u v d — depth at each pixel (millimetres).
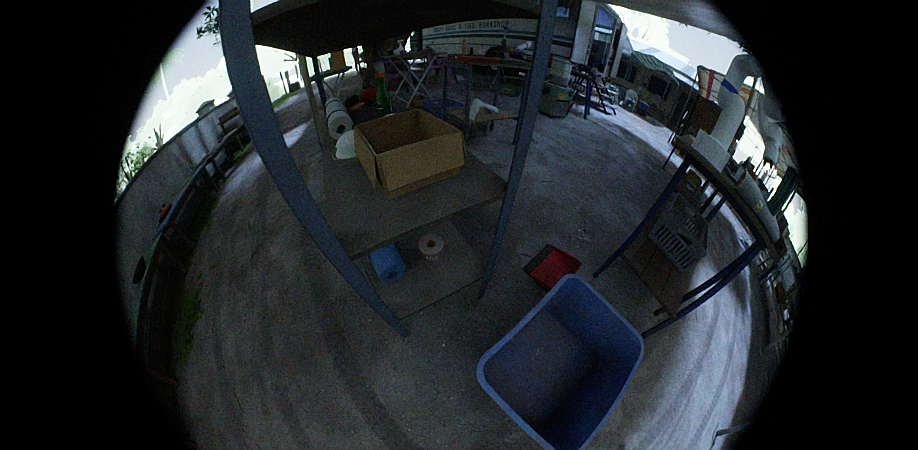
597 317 585
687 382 489
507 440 502
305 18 90
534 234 1107
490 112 1603
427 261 716
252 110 98
